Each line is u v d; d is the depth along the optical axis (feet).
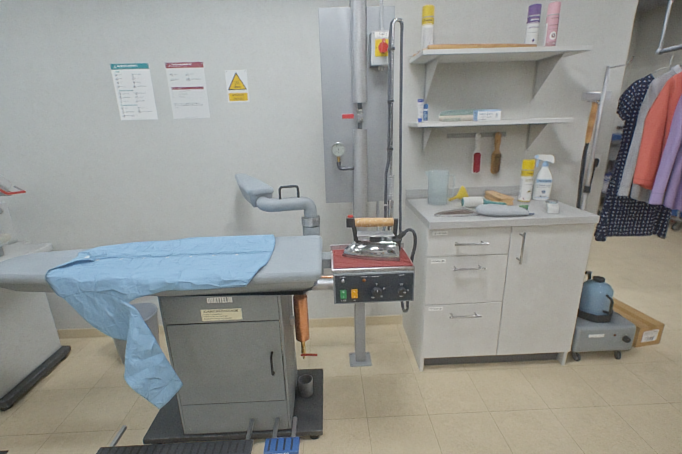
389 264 4.210
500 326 6.381
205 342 4.797
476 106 6.915
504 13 6.457
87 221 7.327
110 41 6.381
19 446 5.371
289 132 6.942
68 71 6.501
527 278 6.117
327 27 5.238
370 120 5.643
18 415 5.954
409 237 7.154
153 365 4.122
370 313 8.173
